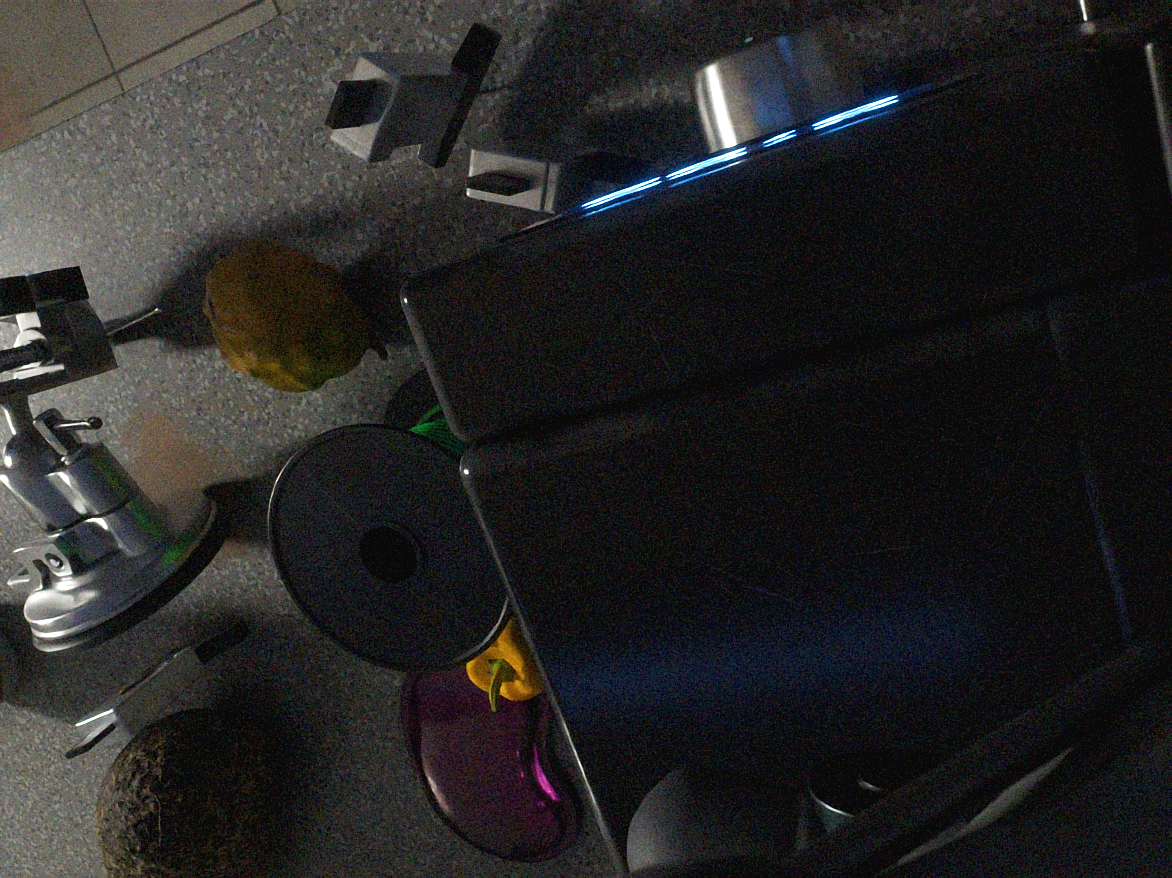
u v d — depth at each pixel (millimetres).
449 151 421
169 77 461
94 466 450
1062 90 128
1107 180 130
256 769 543
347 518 395
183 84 460
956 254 138
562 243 155
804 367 150
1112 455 140
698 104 248
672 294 152
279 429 512
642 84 401
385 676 549
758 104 235
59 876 700
